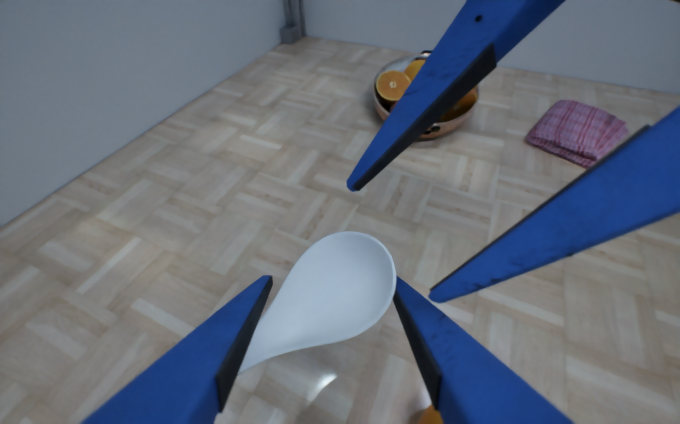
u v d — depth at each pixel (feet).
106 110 1.565
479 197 1.409
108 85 1.536
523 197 1.405
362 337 0.996
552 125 1.676
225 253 1.222
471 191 1.436
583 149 1.501
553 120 1.708
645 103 1.938
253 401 0.880
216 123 1.854
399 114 0.411
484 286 0.309
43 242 1.271
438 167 1.554
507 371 0.277
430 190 1.444
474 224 1.303
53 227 1.325
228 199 1.423
